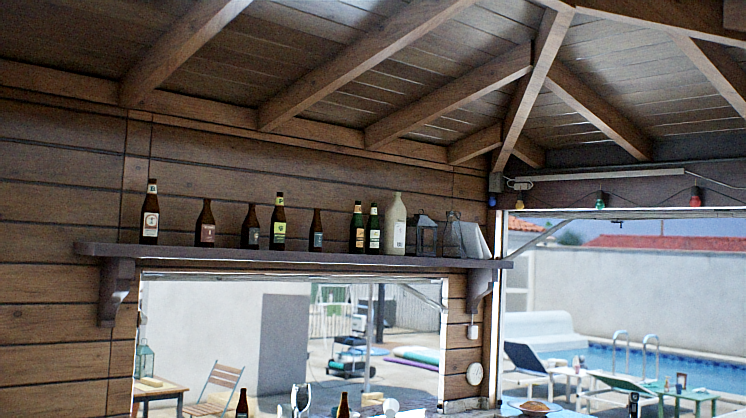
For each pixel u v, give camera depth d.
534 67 2.469
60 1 1.921
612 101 2.828
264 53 2.350
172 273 2.518
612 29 2.331
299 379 8.902
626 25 2.288
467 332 3.579
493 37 2.443
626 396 9.718
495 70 2.600
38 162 2.215
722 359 13.883
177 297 7.809
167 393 5.280
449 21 2.296
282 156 2.835
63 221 2.263
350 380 9.873
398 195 3.111
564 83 2.637
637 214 3.215
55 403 2.238
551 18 2.190
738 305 14.704
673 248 29.489
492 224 3.673
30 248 2.196
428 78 2.705
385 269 3.205
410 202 3.319
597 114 2.790
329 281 3.096
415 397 8.942
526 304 17.920
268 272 2.782
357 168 3.101
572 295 17.666
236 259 2.468
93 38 2.125
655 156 3.087
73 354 2.278
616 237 32.824
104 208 2.352
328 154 2.993
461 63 2.615
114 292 2.242
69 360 2.269
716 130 2.851
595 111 2.781
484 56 2.580
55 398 2.239
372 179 3.160
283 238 2.676
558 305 17.946
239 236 2.699
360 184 3.115
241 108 2.712
